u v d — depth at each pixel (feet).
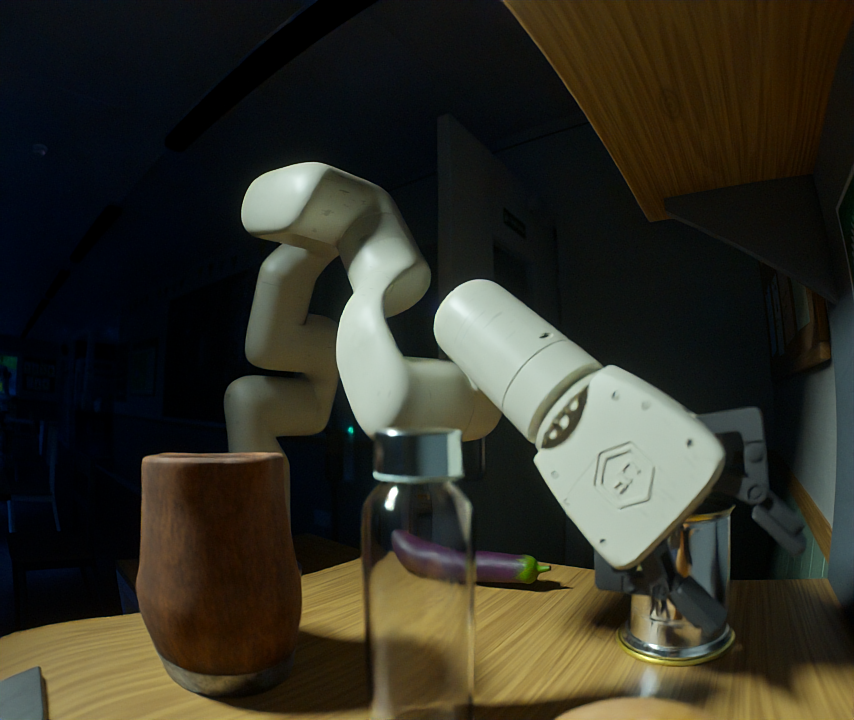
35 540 4.678
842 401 1.156
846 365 1.097
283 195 1.535
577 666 0.992
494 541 4.154
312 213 1.487
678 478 0.760
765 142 1.084
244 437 2.055
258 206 1.691
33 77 4.309
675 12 0.691
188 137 6.337
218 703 0.760
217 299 12.285
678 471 0.762
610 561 0.828
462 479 3.765
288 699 0.835
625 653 1.023
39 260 11.782
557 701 0.839
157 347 14.942
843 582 0.962
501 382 1.047
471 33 4.879
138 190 8.357
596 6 0.715
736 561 4.429
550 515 5.427
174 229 10.620
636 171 1.355
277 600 0.898
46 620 4.728
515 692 0.897
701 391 5.031
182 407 13.018
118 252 11.925
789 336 2.703
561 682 0.922
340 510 8.376
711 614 0.709
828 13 0.593
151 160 7.284
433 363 1.226
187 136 6.304
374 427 1.136
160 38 4.377
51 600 5.358
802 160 1.132
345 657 1.071
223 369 11.594
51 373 30.200
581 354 1.010
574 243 6.257
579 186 6.294
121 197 8.436
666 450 0.786
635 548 0.792
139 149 6.853
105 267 13.203
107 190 8.138
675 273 5.374
